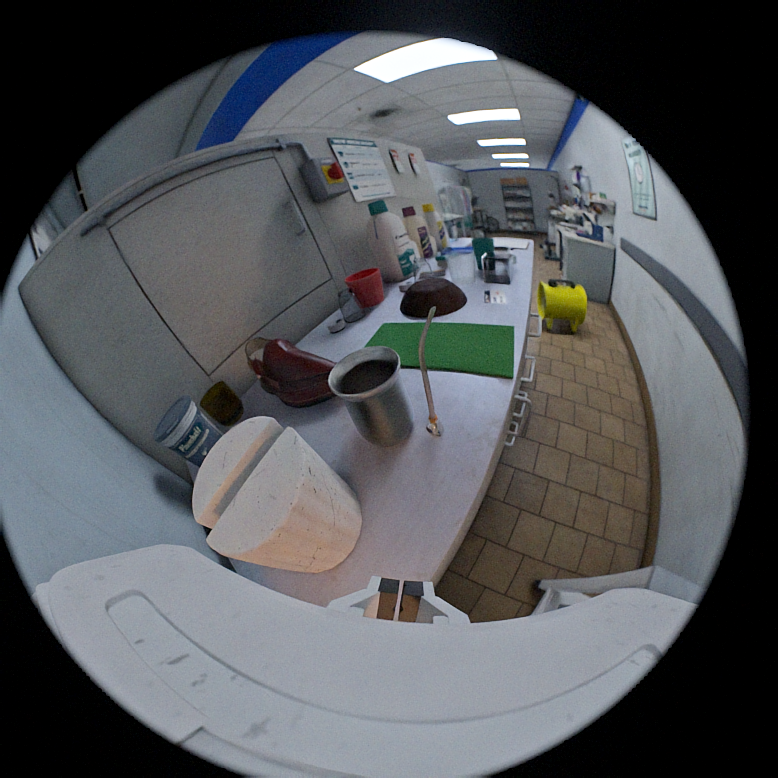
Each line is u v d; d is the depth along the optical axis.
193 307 0.368
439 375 0.338
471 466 0.230
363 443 0.303
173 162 0.143
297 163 0.367
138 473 0.272
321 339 0.569
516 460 1.015
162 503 0.278
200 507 0.157
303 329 0.620
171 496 0.327
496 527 0.852
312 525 0.152
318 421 0.362
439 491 0.226
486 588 0.690
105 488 0.157
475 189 4.155
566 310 1.280
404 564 0.187
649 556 0.294
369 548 0.209
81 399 0.196
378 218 0.533
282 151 0.313
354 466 0.284
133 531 0.159
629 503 0.553
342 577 0.195
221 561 0.286
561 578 0.558
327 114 0.954
